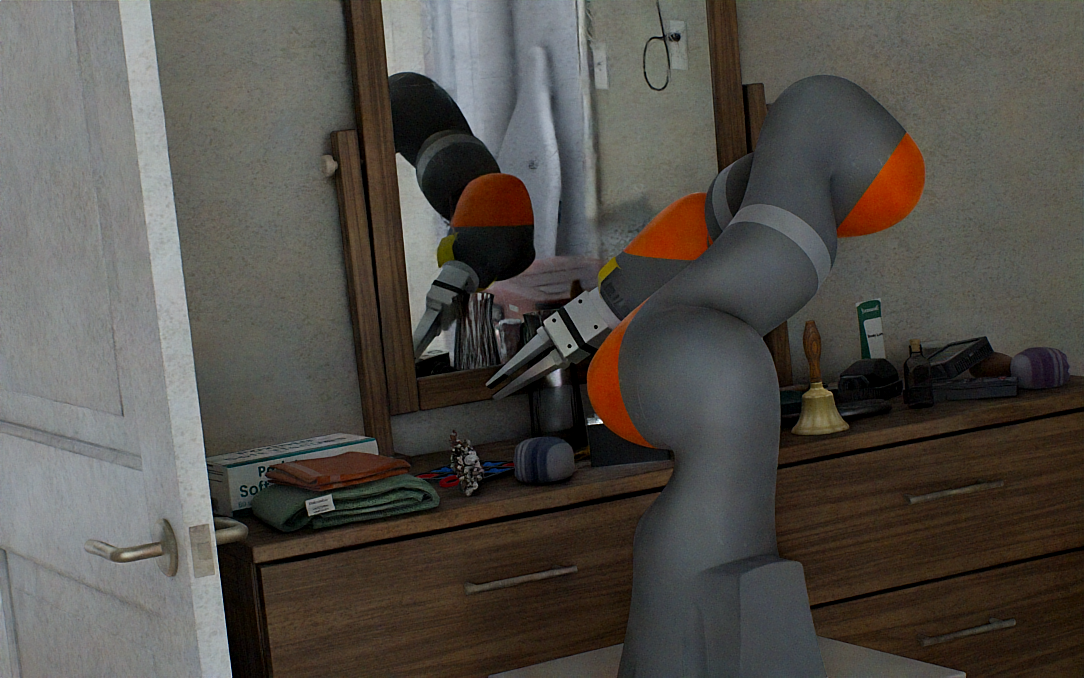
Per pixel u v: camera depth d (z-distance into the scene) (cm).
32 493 308.6
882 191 303.3
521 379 346.1
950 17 405.1
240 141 353.9
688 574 281.1
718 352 277.7
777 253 290.7
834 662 290.2
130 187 257.9
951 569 350.3
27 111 287.8
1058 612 358.7
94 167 269.5
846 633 343.2
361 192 353.4
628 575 328.0
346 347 362.3
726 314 284.4
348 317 362.2
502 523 319.7
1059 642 359.0
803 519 339.3
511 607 320.9
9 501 318.9
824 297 397.2
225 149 353.0
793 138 299.1
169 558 261.5
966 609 351.7
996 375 369.3
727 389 276.8
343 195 352.6
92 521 287.4
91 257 274.1
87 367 281.3
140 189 255.2
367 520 313.6
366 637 312.3
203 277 352.4
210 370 353.5
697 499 279.7
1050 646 358.4
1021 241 413.3
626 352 283.5
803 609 279.9
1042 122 414.0
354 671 311.8
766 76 390.7
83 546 292.1
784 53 391.9
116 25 254.5
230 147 353.3
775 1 390.8
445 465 348.2
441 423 369.3
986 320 410.9
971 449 350.8
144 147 254.9
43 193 286.8
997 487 353.1
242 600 312.1
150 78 254.9
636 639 285.8
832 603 342.6
